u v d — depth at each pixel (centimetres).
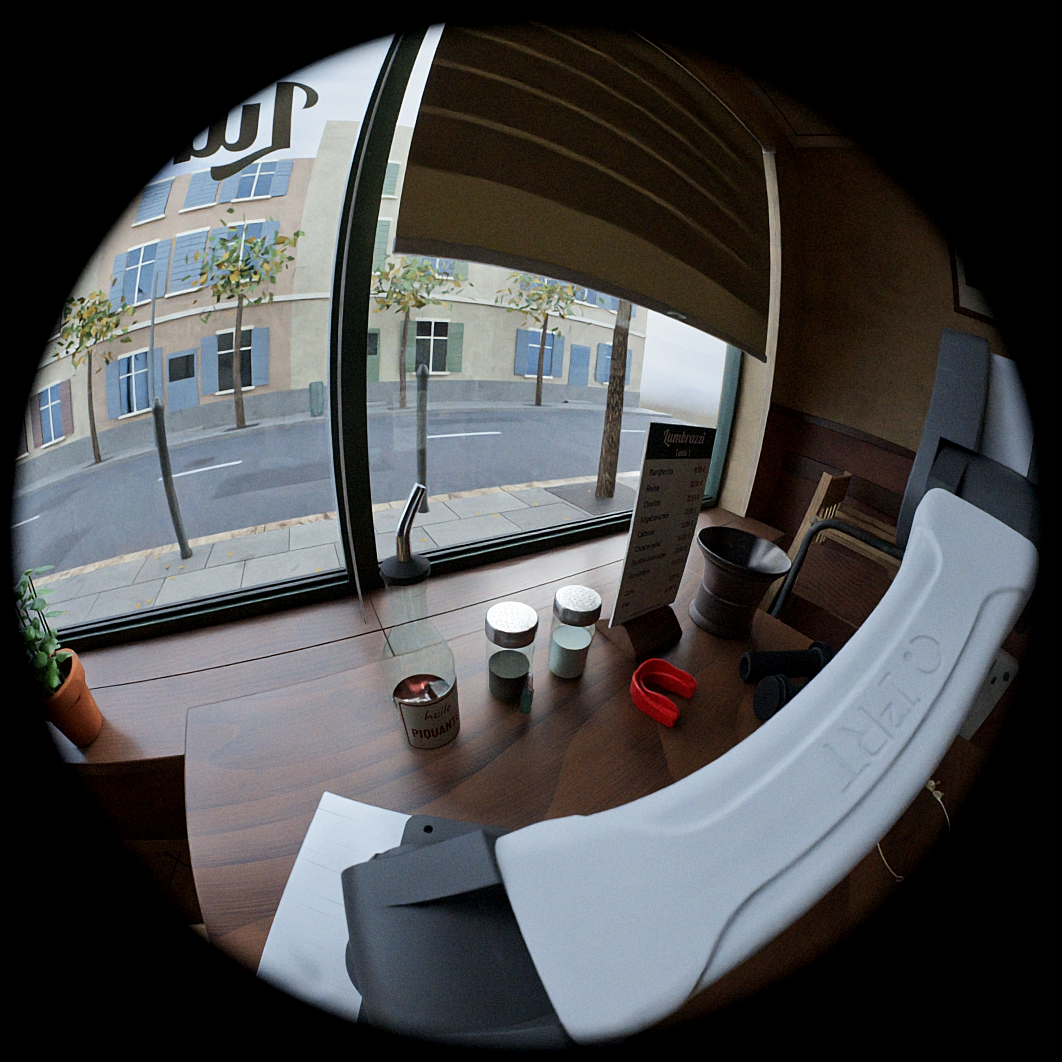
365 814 18.1
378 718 27.8
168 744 25.9
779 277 82.8
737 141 53.1
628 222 51.3
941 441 8.7
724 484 123.8
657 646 38.1
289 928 8.9
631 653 37.1
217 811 15.2
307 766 21.8
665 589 40.3
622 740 27.8
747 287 77.5
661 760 25.7
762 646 39.0
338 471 53.7
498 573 74.5
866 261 67.7
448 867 6.2
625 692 33.0
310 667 45.3
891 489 87.6
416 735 23.4
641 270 57.5
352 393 50.1
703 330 72.4
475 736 27.5
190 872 35.8
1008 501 5.1
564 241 47.5
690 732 28.2
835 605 60.2
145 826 32.6
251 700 25.9
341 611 58.1
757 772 5.9
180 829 39.6
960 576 5.5
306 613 56.1
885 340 74.9
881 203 48.0
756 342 89.0
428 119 27.0
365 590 64.3
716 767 6.6
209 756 19.1
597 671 35.6
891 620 6.5
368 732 26.2
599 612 31.5
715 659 37.2
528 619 28.8
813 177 65.5
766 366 98.6
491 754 26.0
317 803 19.1
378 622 56.9
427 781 23.0
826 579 61.9
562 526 89.4
